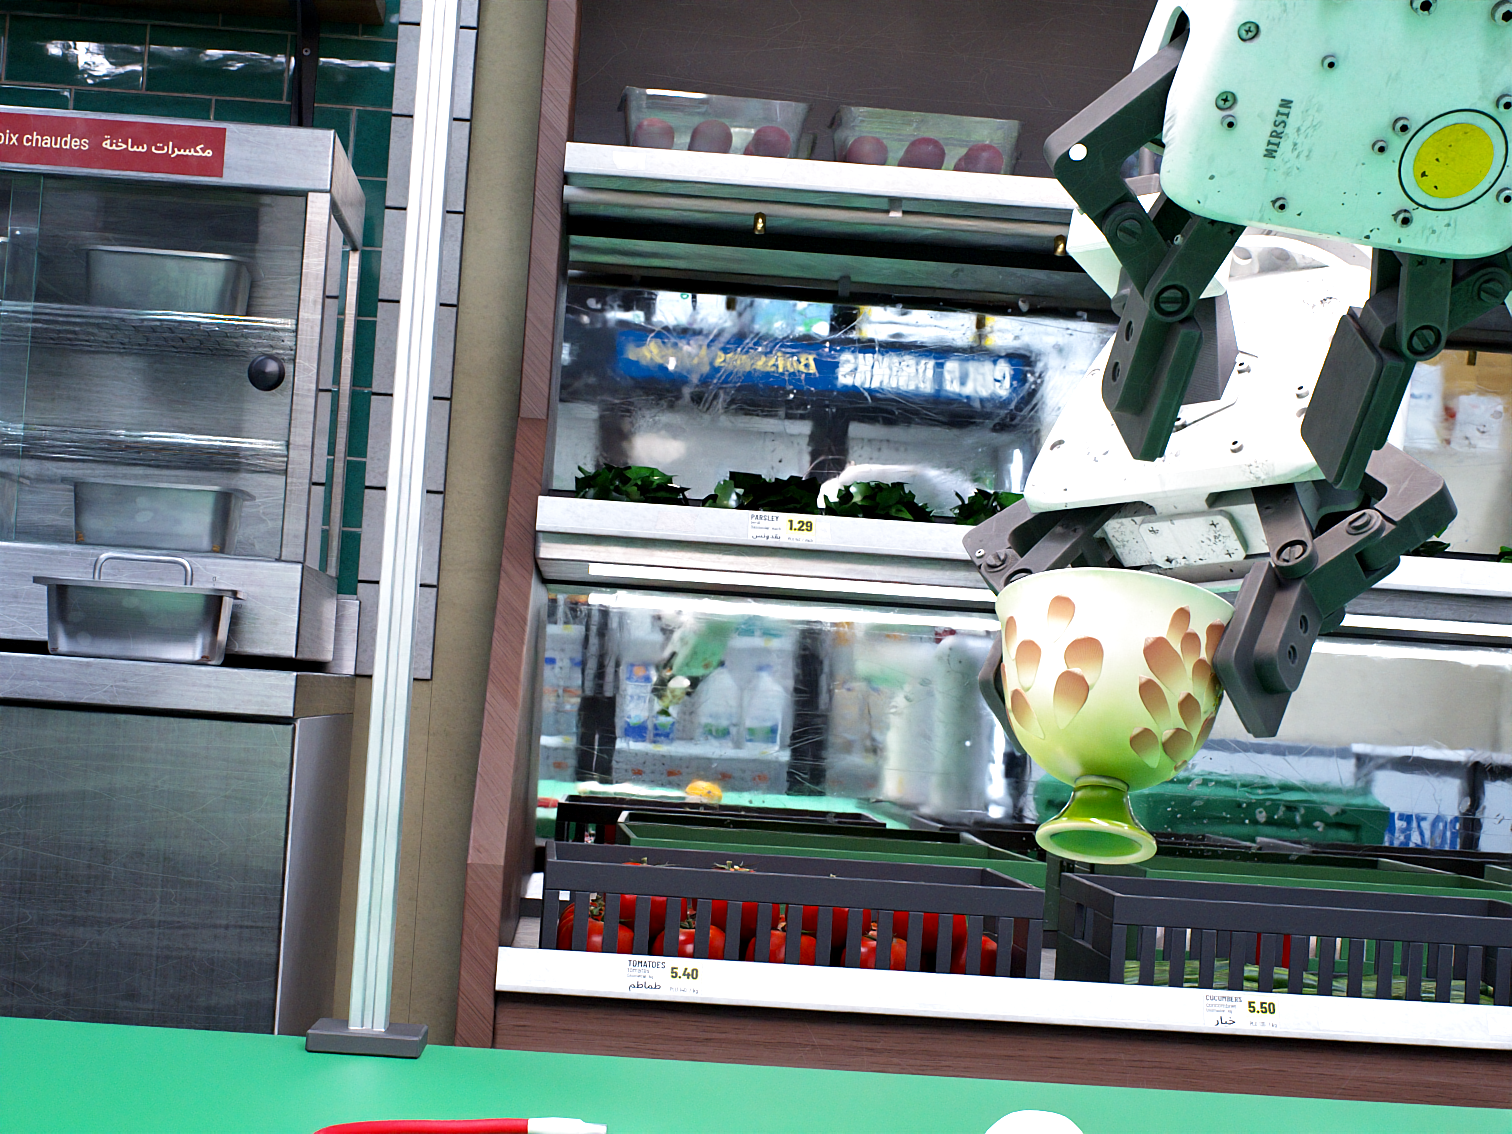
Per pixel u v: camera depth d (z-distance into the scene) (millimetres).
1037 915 2416
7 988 2554
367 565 3196
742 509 2877
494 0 3237
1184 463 874
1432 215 745
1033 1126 1314
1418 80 722
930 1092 1583
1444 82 723
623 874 2394
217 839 2569
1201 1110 1579
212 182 2758
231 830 2570
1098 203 748
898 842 3169
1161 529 893
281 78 3213
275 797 2574
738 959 2398
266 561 2747
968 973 2410
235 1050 1564
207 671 2545
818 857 2703
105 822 2565
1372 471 866
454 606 3207
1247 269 937
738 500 2889
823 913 2404
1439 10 712
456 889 3194
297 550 2748
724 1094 1521
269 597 2744
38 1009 2555
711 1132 1384
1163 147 777
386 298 3210
